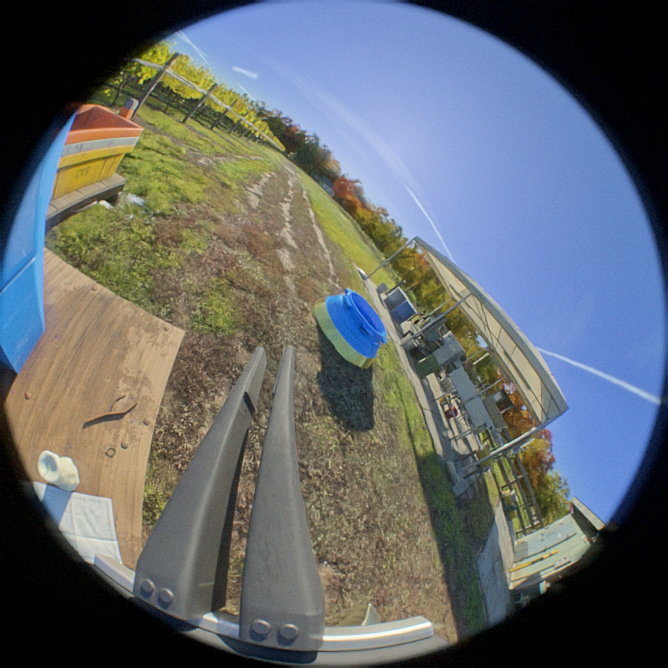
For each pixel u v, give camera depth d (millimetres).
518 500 8134
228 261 1875
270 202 4338
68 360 229
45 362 177
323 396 1767
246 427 84
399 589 799
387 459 1841
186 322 1165
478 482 3625
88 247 724
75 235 657
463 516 2155
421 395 3924
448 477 2607
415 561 1111
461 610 739
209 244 1786
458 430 4760
